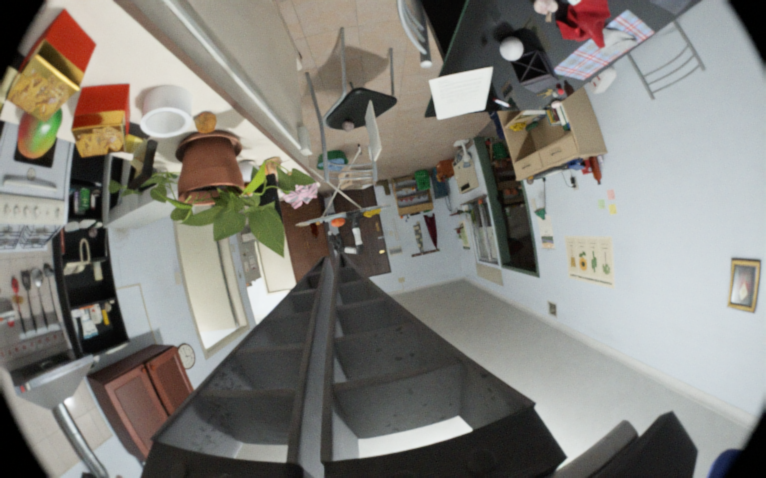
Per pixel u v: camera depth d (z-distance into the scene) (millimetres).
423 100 2184
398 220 5710
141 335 1222
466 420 51
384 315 77
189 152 435
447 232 5740
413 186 5450
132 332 1138
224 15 355
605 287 1534
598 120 1272
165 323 1537
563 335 2048
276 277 5752
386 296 77
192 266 2808
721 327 394
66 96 77
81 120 135
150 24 138
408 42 1313
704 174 524
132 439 575
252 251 3657
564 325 2147
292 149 883
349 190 5678
